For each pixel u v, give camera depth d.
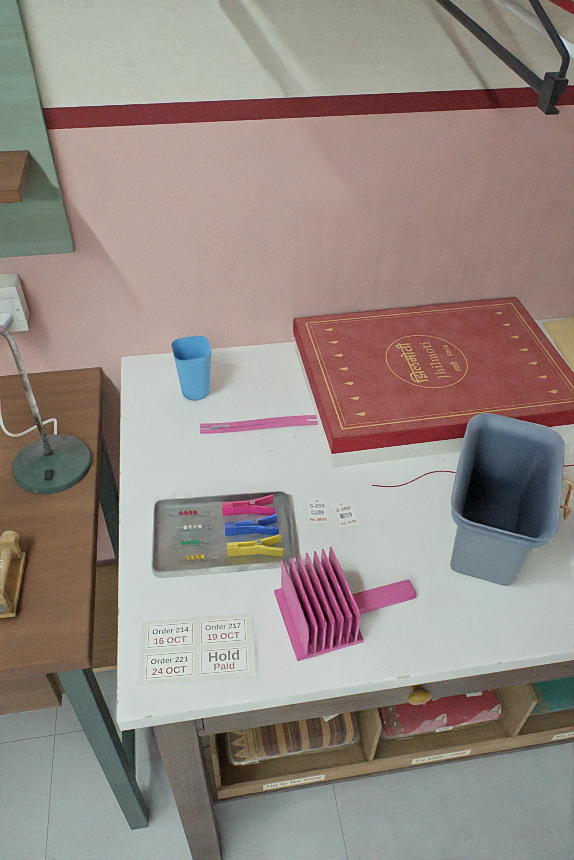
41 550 0.997
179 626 0.889
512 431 0.979
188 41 0.944
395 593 0.917
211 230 1.145
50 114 0.980
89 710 1.031
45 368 1.285
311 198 1.135
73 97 0.970
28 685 0.926
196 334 1.287
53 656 0.880
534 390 1.131
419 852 1.414
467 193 1.176
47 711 1.612
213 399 1.208
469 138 1.108
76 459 1.105
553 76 0.622
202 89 0.990
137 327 1.255
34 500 1.064
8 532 0.963
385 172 1.125
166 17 0.920
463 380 1.147
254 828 1.441
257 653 0.866
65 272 1.155
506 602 0.924
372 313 1.283
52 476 1.078
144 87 0.976
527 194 1.196
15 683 0.917
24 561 0.973
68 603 0.936
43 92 0.959
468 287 1.315
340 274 1.247
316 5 0.940
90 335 1.250
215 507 1.030
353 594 0.916
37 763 1.528
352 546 0.986
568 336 1.351
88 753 1.545
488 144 1.120
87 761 1.533
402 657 0.865
